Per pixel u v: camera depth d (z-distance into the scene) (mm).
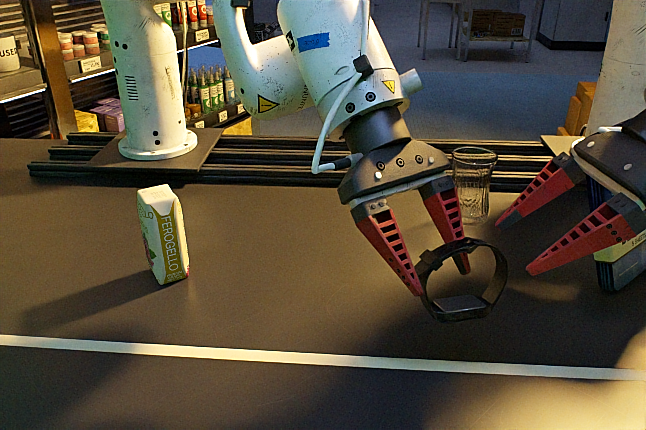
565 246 382
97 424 441
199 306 576
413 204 775
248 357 509
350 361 504
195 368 497
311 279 618
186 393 471
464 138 3212
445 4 7994
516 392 470
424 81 4302
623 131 415
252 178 838
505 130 3330
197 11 2087
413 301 582
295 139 943
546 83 4257
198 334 537
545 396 466
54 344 524
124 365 500
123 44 781
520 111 3650
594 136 440
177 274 609
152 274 627
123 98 830
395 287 604
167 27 804
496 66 4729
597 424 439
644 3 714
